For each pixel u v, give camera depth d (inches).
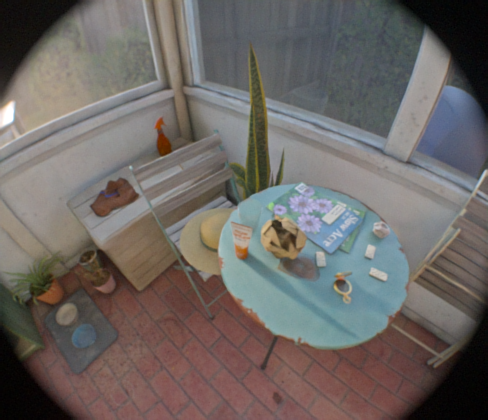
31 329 42.92
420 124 27.72
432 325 43.27
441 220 32.24
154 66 51.54
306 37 92.84
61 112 41.88
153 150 60.46
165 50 48.25
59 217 49.43
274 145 47.91
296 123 40.30
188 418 36.48
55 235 50.53
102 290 51.08
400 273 25.05
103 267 57.93
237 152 57.48
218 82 50.56
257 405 37.93
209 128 59.81
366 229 29.61
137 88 49.96
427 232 34.92
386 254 26.89
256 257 27.10
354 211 31.59
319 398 38.22
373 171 35.97
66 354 42.86
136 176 33.18
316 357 43.21
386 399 36.81
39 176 42.20
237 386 40.18
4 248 41.99
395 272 25.18
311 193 33.97
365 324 21.46
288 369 41.98
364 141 35.36
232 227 24.32
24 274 45.57
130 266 46.68
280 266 26.22
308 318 22.17
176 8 43.59
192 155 37.74
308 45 96.80
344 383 39.70
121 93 48.18
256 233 29.54
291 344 45.13
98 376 40.64
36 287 46.75
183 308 50.67
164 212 37.00
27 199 42.20
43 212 46.03
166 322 48.55
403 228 37.77
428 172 30.48
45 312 49.07
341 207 31.89
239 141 54.68
